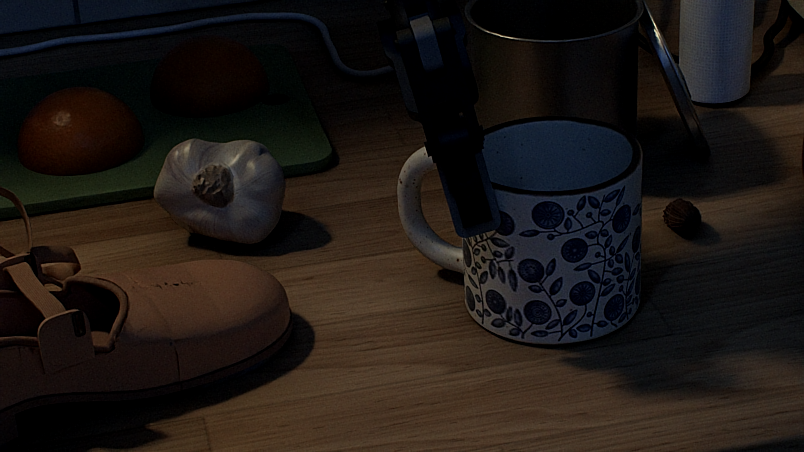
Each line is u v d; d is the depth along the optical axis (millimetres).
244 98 1073
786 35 1153
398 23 777
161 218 970
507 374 812
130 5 1237
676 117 1050
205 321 806
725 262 893
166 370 801
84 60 1180
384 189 986
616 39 936
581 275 812
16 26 1226
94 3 1231
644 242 916
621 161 849
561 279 812
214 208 919
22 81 1133
